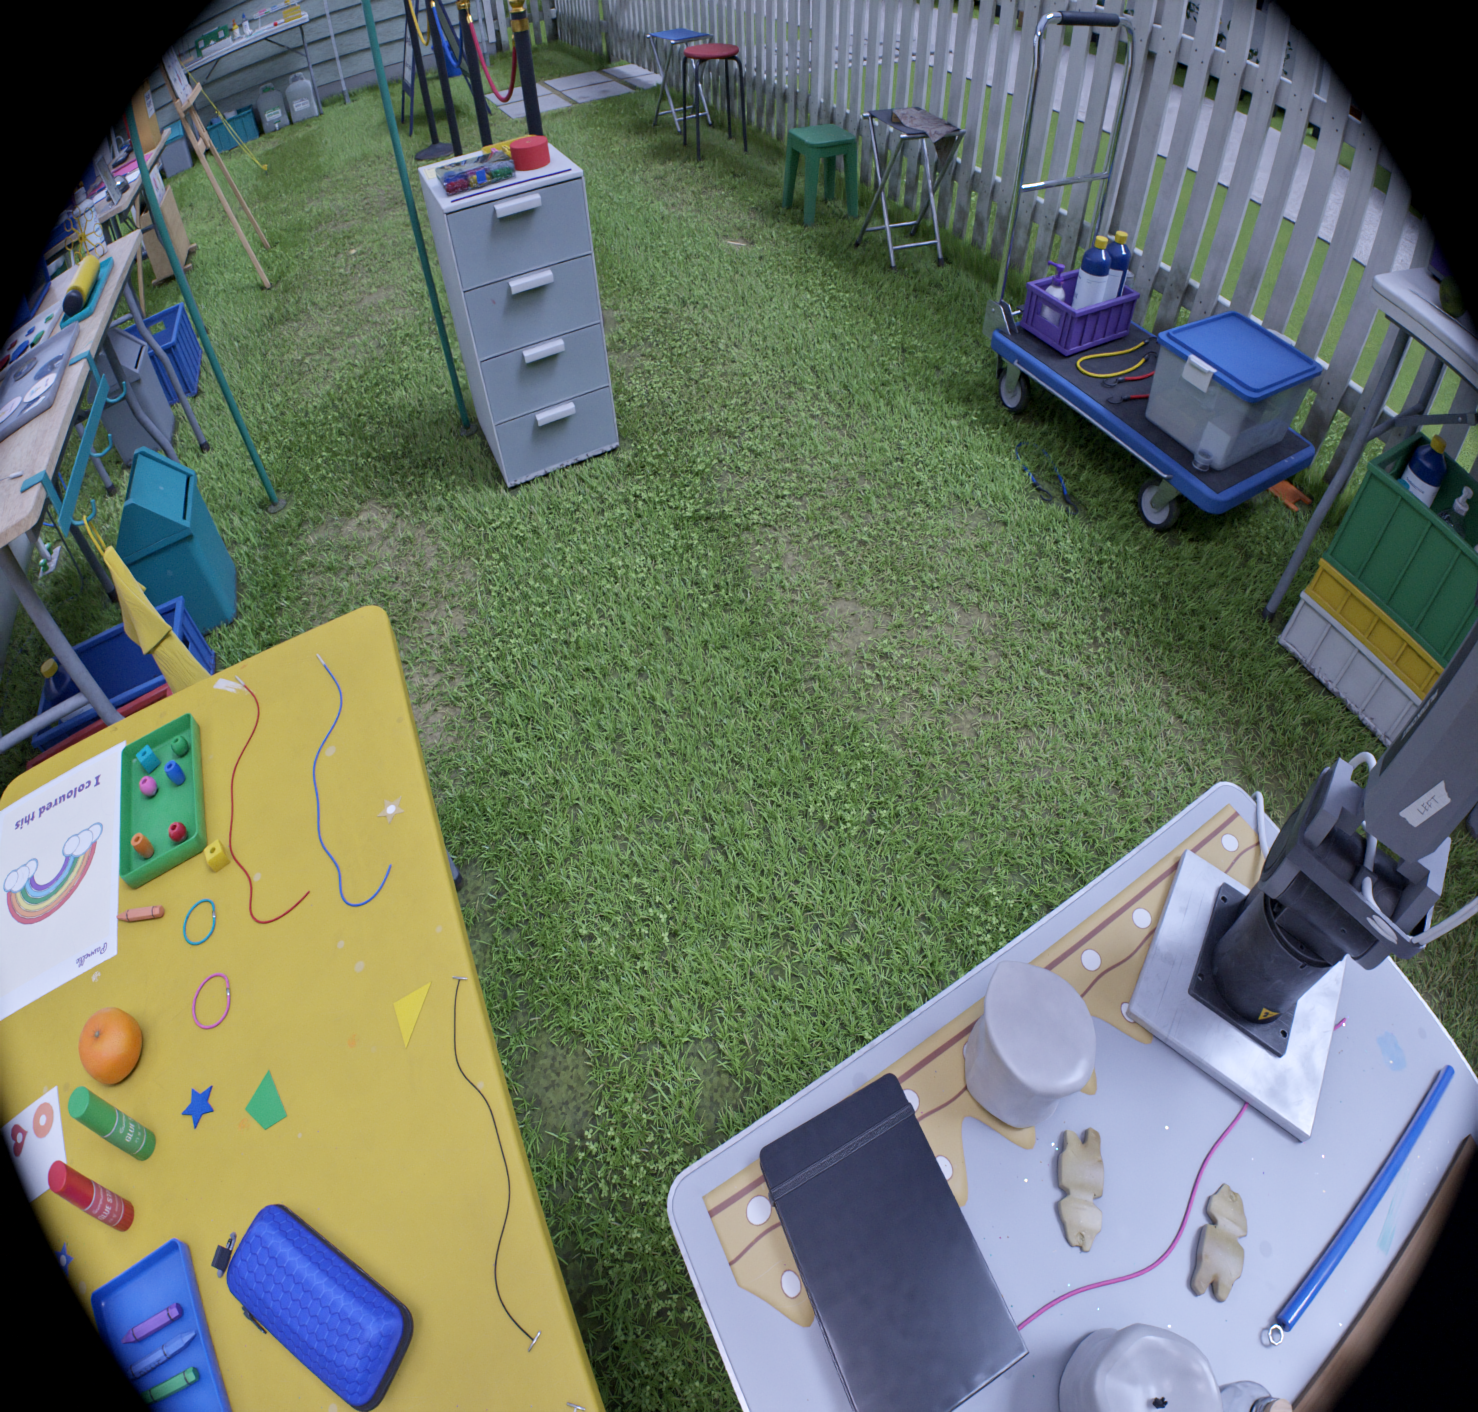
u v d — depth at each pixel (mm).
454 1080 624
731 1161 474
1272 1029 490
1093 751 1447
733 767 1444
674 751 1474
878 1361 392
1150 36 1885
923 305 2573
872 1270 419
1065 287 2087
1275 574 1723
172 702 894
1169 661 1583
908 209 3104
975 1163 468
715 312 2592
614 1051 1128
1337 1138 456
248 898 728
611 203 3360
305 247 3312
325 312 2840
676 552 1837
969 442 2069
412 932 706
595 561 1825
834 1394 397
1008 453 2045
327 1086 619
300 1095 614
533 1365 502
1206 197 1931
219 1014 656
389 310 2771
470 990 671
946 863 1313
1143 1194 449
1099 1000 526
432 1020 655
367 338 2638
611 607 1723
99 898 727
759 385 2307
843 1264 421
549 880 1314
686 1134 1057
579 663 1594
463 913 1269
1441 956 1153
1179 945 536
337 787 809
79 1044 586
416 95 5362
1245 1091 472
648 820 1382
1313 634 1517
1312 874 401
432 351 2517
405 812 787
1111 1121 477
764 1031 1150
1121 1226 440
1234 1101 478
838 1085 500
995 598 1710
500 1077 631
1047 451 2054
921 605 1691
